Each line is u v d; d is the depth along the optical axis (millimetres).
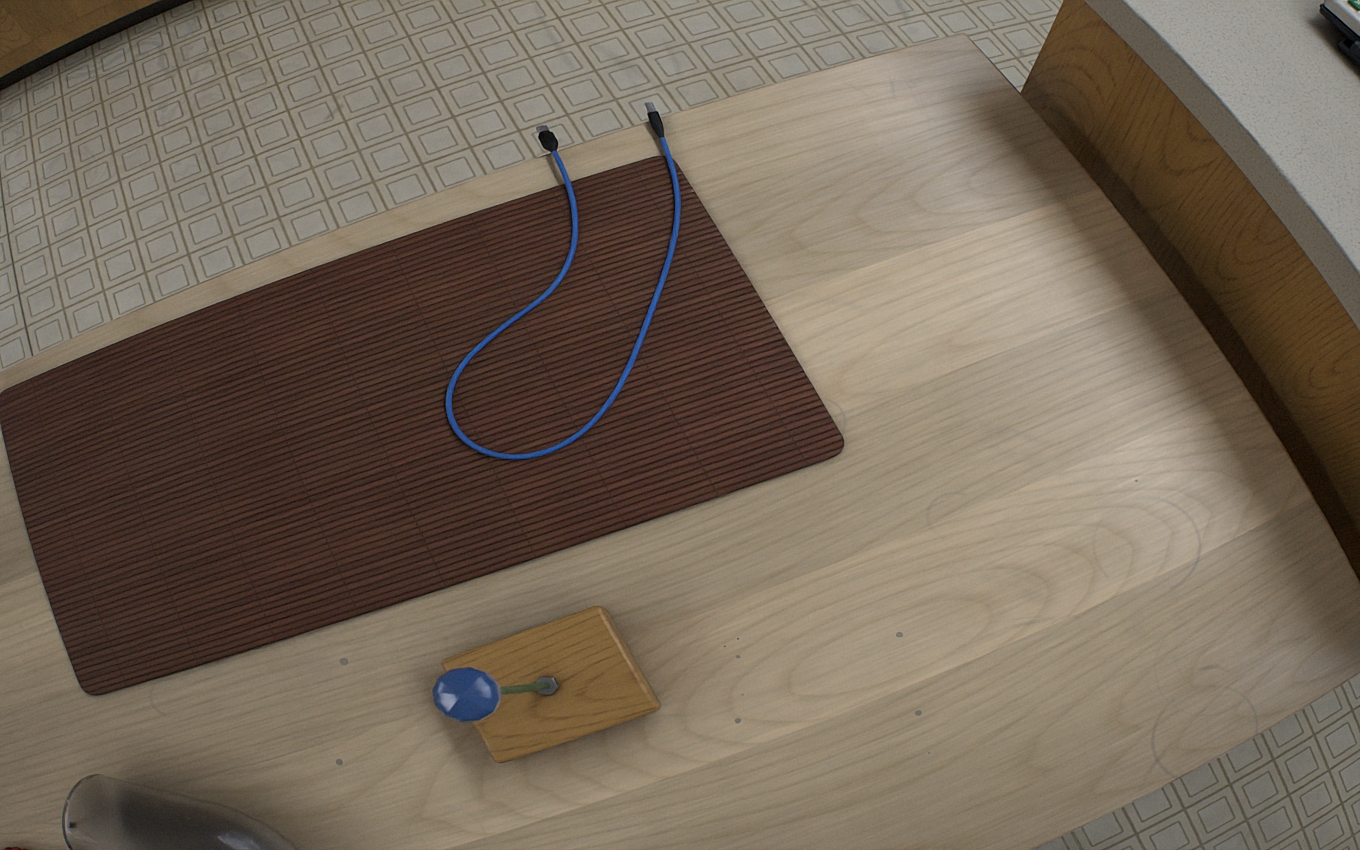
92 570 659
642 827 605
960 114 752
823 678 631
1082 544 651
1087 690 622
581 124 1605
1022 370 688
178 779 618
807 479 670
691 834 603
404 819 609
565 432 680
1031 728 616
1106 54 675
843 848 597
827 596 647
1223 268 690
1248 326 696
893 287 709
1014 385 685
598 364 694
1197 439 670
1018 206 726
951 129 748
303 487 674
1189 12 596
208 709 633
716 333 698
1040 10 1665
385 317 709
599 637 610
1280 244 612
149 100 1664
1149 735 610
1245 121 567
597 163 745
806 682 631
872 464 672
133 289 1545
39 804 610
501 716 597
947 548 654
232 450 683
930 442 675
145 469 681
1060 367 688
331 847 603
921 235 721
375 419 687
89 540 666
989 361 691
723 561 656
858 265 715
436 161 1592
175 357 706
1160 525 653
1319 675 615
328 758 622
